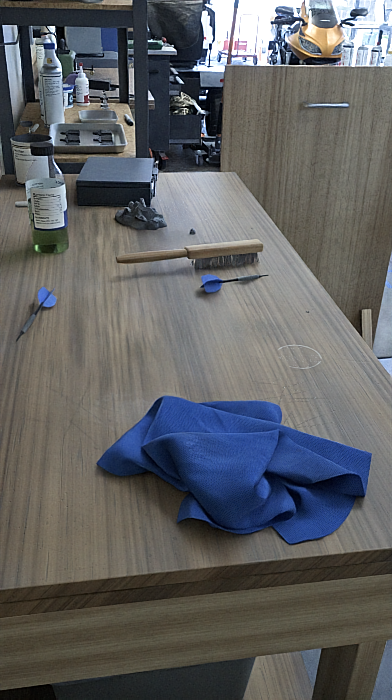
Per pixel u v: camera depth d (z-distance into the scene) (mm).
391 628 729
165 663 697
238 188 1664
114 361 911
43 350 931
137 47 1680
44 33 2633
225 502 627
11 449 738
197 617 667
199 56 5695
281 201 1999
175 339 971
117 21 1646
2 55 1641
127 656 680
